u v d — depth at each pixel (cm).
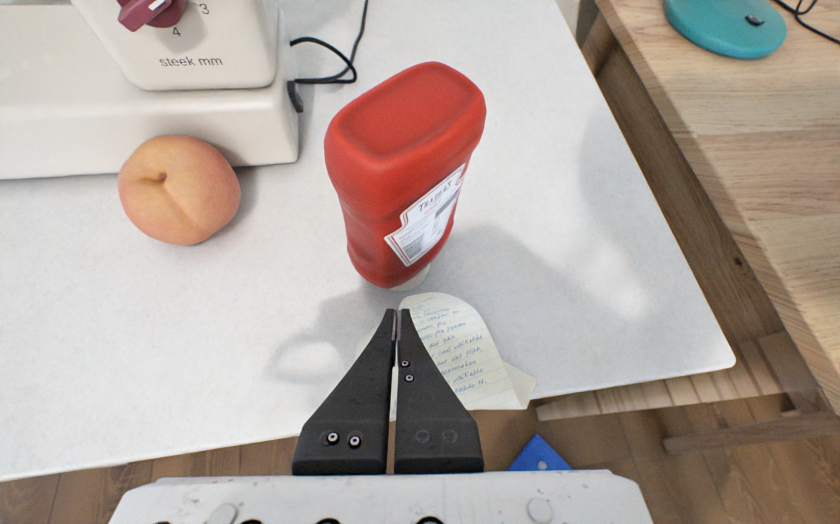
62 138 28.1
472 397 25.6
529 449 92.4
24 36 29.0
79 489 82.3
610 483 9.3
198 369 26.5
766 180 38.2
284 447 89.2
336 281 30.4
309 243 31.7
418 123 16.6
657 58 46.0
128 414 24.9
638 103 53.1
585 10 61.0
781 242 34.8
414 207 19.2
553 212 35.4
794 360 34.8
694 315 31.8
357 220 19.4
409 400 11.9
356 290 30.2
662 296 32.3
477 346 27.0
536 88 43.1
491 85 42.7
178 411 25.2
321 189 34.3
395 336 15.8
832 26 52.9
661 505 90.4
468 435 10.8
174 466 85.6
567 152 39.0
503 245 33.3
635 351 29.9
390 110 16.8
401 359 13.8
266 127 30.0
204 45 24.3
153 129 28.6
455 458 10.2
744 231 35.9
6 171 30.1
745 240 35.9
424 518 8.5
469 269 31.9
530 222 34.6
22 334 26.6
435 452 10.3
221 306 28.7
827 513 92.7
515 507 8.7
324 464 10.2
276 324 28.4
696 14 47.8
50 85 27.0
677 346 30.4
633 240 34.7
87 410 24.8
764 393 37.8
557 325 30.3
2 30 29.1
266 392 26.2
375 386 12.5
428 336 27.8
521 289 31.5
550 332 30.0
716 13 47.8
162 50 24.2
